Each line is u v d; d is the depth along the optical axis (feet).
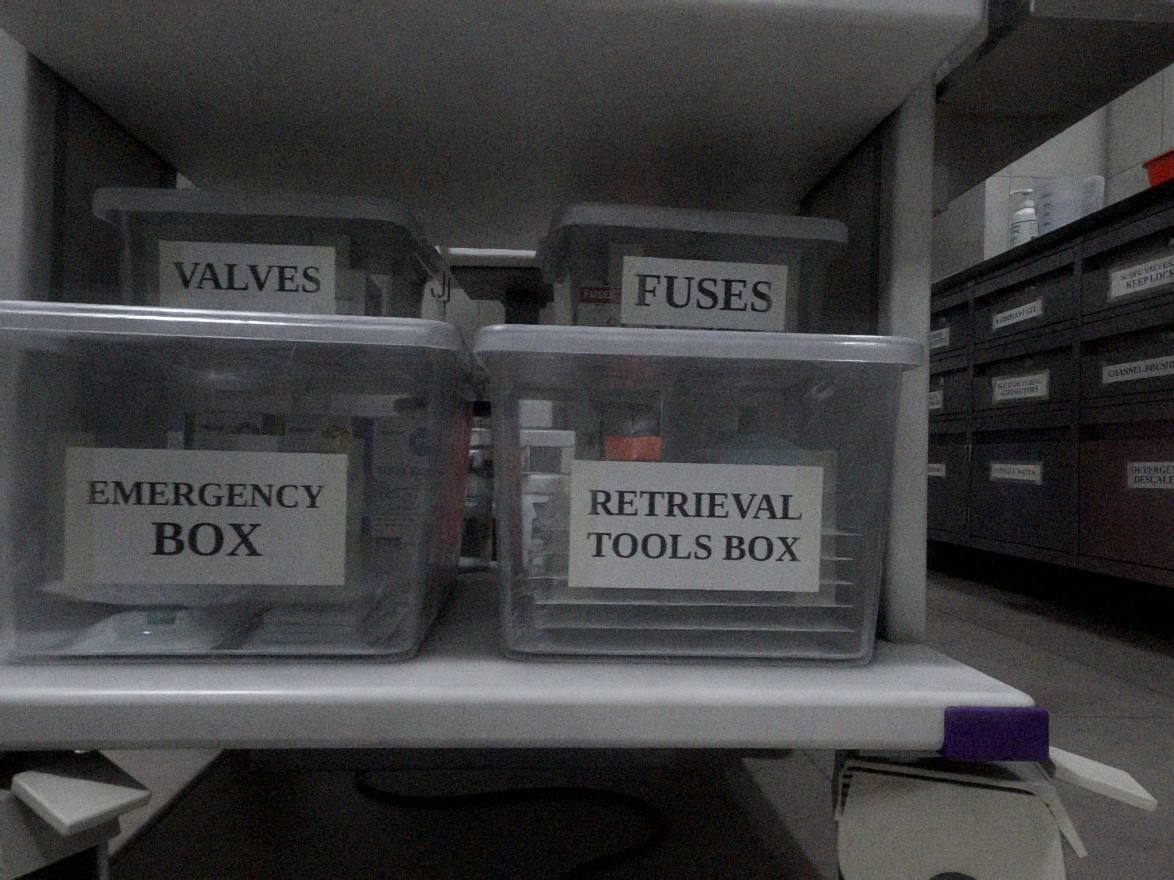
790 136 1.936
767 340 1.495
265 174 2.299
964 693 1.403
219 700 1.301
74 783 1.278
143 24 1.519
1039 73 1.717
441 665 1.480
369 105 1.828
